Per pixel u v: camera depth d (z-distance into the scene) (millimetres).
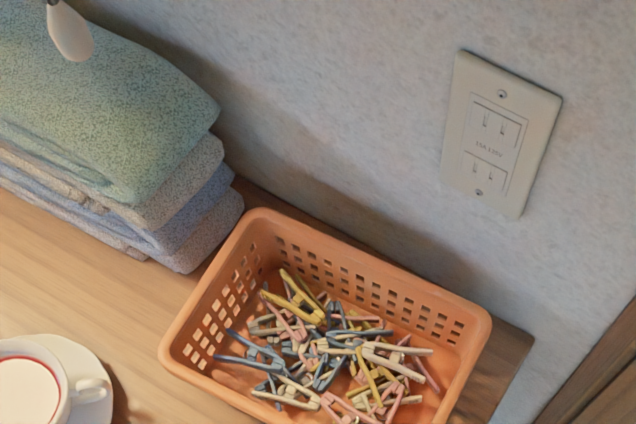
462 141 456
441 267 635
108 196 535
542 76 383
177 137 527
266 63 512
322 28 446
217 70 555
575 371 652
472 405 629
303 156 598
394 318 637
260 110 572
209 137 582
